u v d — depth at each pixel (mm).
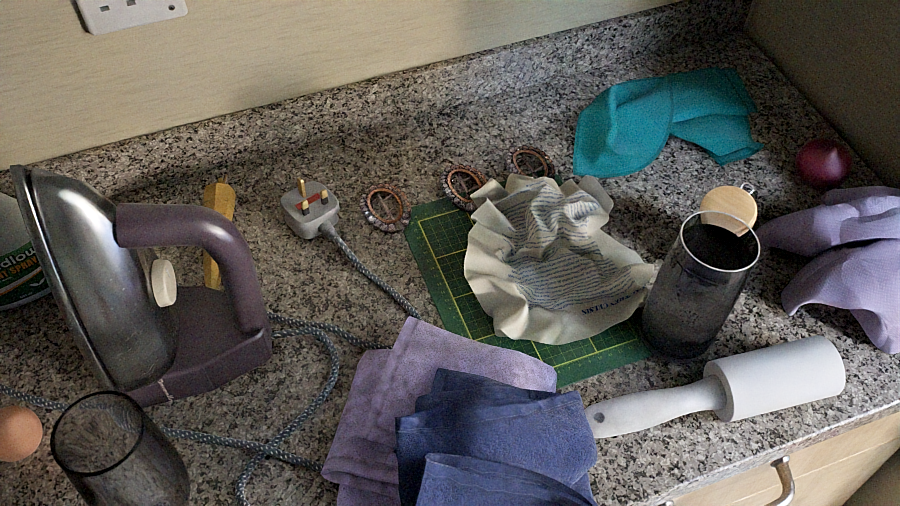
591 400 723
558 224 808
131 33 753
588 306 772
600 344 754
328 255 821
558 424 642
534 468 613
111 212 591
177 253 824
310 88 873
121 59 769
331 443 701
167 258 821
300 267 813
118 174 852
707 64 988
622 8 944
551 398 657
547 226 805
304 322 761
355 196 868
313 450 697
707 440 700
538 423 636
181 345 709
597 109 904
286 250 825
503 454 623
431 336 728
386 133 923
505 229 825
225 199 830
